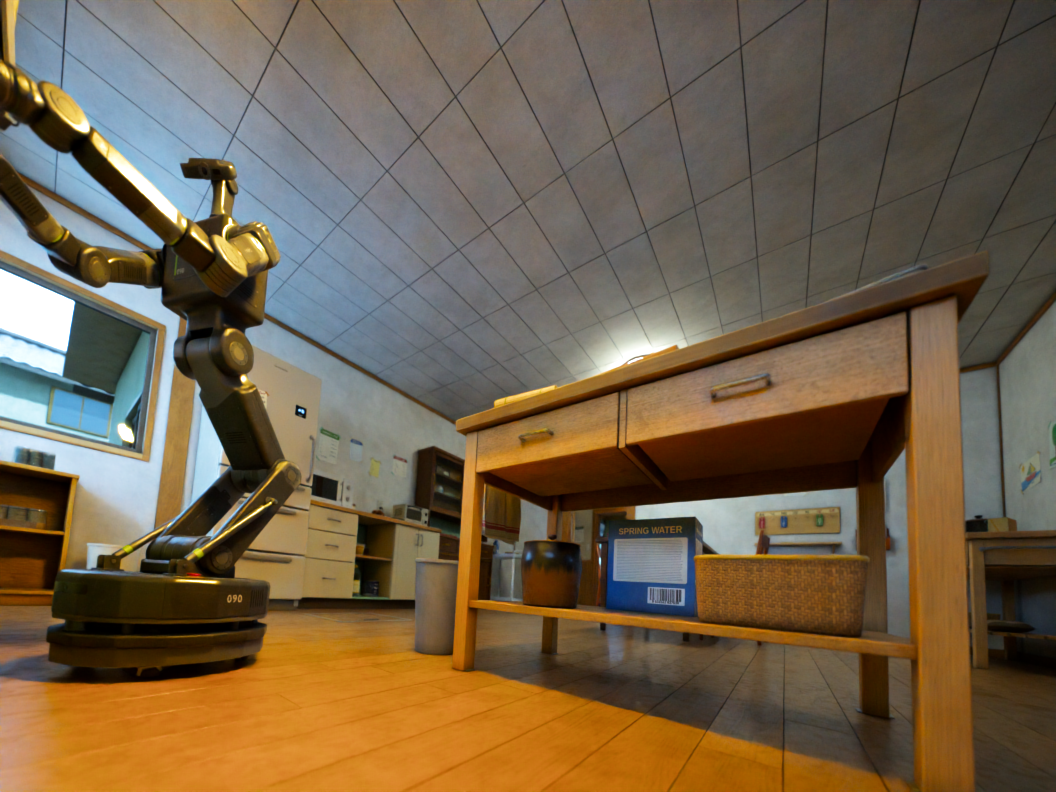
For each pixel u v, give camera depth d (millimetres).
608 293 3144
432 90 1930
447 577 1673
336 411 4274
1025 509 3225
